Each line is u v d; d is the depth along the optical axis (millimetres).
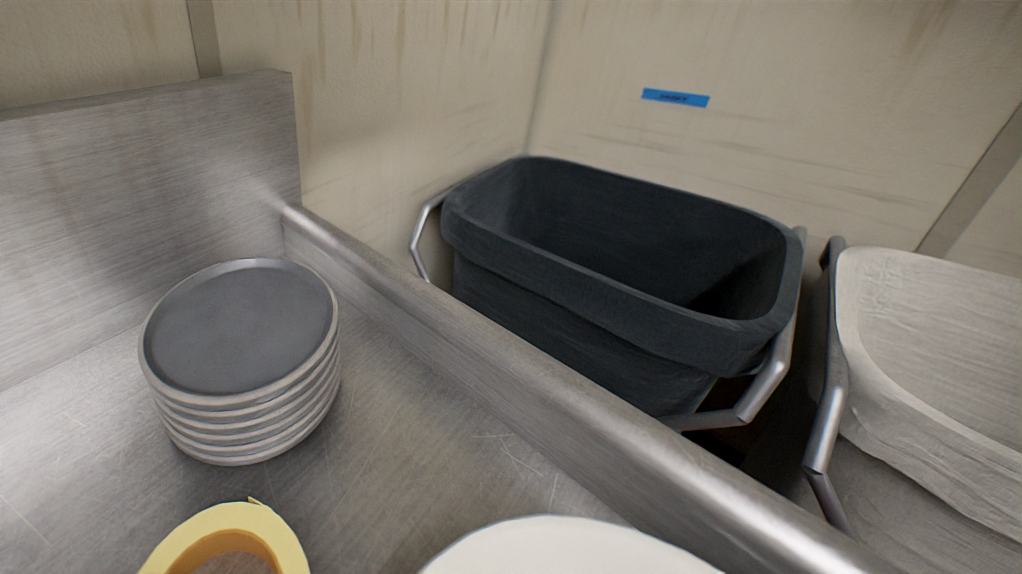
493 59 877
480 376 340
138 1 394
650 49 866
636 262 913
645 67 882
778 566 211
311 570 254
